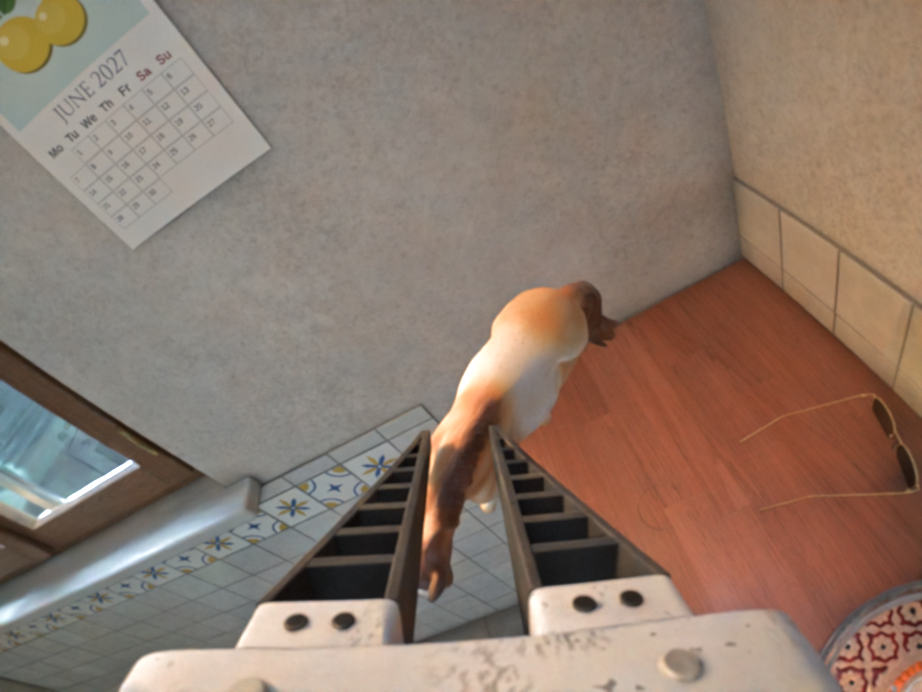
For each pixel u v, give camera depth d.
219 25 0.413
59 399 0.668
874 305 0.446
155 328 0.604
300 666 0.064
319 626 0.082
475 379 0.242
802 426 0.507
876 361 0.485
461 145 0.530
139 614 1.077
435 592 0.162
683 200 0.626
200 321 0.610
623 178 0.590
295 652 0.067
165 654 0.067
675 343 0.663
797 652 0.059
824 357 0.542
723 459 0.530
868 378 0.499
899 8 0.263
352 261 0.598
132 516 0.912
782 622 0.065
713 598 0.446
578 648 0.064
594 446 0.623
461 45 0.464
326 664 0.064
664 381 0.633
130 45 0.403
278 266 0.583
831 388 0.515
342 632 0.080
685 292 0.711
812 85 0.388
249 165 0.501
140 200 0.495
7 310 0.543
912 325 0.401
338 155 0.513
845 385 0.508
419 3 0.433
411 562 0.112
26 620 0.899
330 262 0.593
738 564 0.454
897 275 0.402
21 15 0.364
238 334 0.634
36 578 0.947
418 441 0.190
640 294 0.718
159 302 0.582
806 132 0.431
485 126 0.521
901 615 0.355
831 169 0.423
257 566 1.008
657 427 0.596
